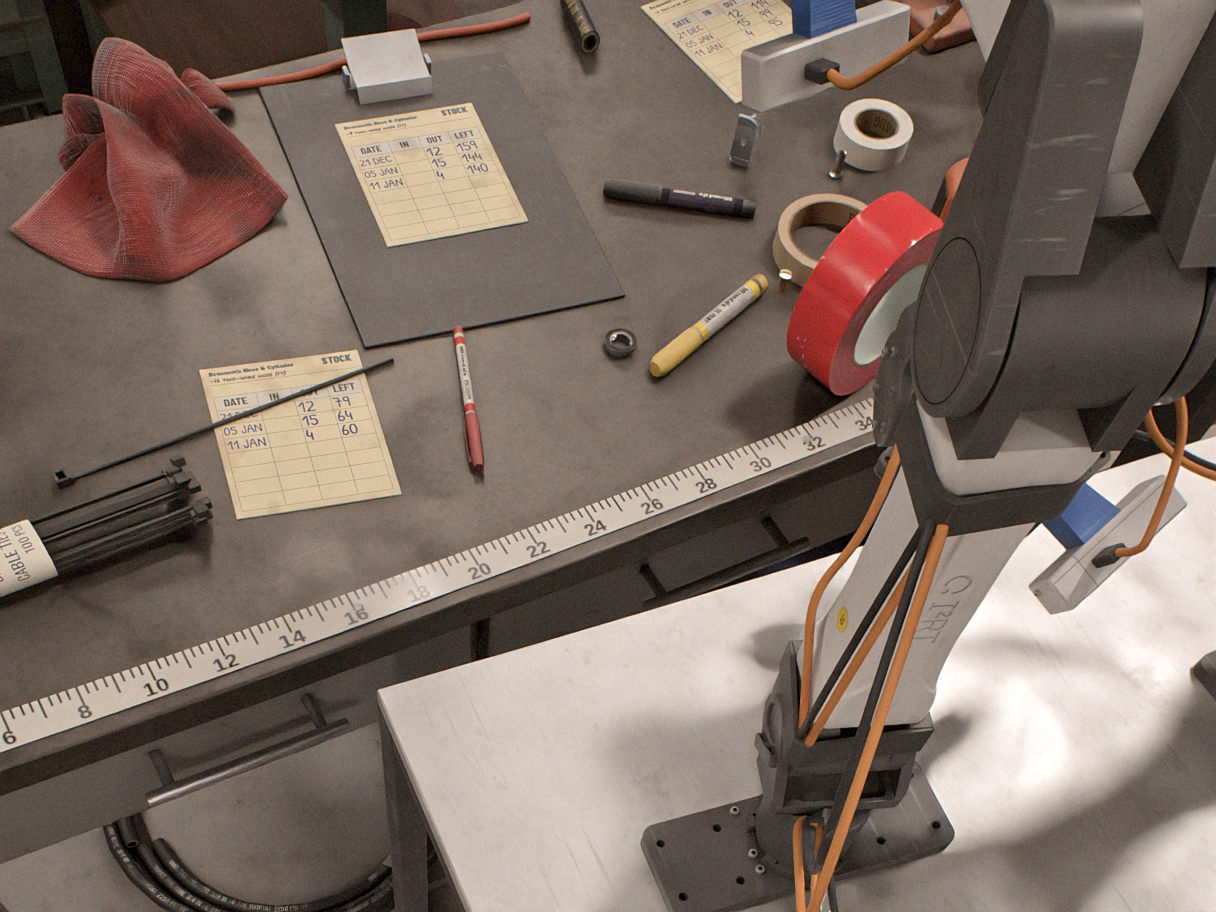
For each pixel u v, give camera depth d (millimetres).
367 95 1126
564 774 815
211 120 1033
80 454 944
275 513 934
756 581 895
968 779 835
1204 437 2269
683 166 1131
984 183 435
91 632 878
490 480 965
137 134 1027
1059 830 823
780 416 1014
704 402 1015
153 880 1527
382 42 1134
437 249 1061
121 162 1000
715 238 1096
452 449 975
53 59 2163
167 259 1022
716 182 1125
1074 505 750
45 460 939
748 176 1131
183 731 958
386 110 1128
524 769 814
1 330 989
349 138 1107
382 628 899
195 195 1058
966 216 448
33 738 837
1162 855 820
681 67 1186
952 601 574
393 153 1104
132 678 863
